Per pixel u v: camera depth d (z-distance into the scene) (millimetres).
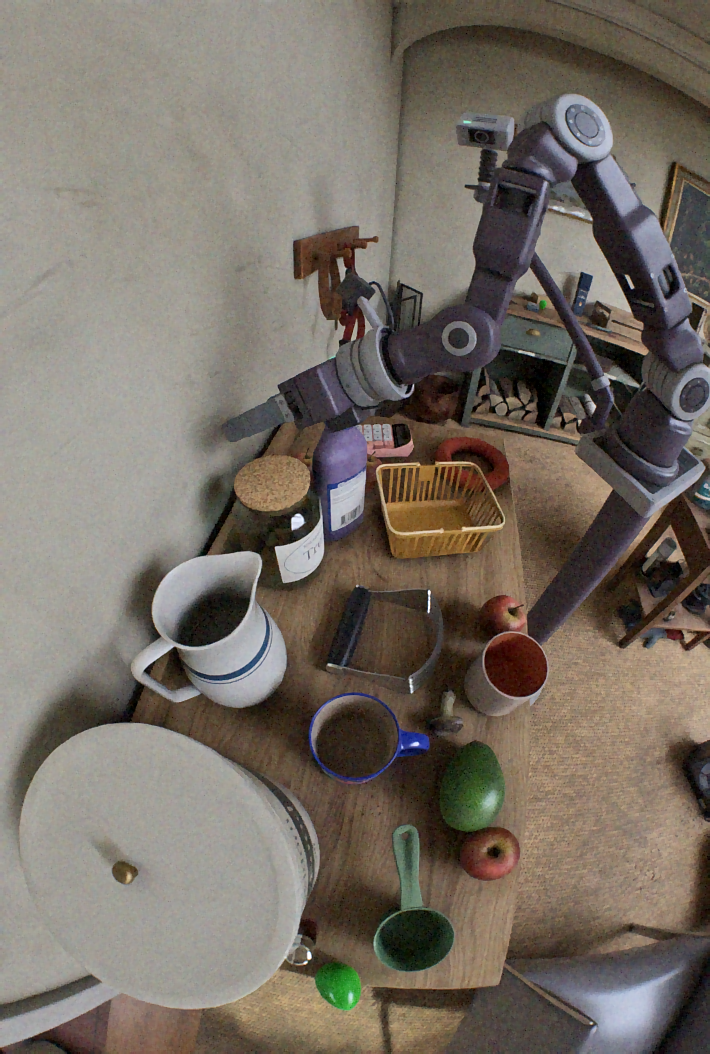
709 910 404
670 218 1187
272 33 200
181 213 272
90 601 283
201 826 153
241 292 451
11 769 165
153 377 325
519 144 190
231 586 346
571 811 853
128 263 236
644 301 287
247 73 225
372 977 181
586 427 556
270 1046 279
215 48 154
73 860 116
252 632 307
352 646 427
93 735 177
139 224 227
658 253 227
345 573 526
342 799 326
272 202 442
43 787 144
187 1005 66
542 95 927
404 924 227
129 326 268
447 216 1660
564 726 1062
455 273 1917
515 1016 199
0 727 165
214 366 439
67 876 107
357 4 301
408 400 2371
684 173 922
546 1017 156
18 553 197
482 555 556
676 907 483
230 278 412
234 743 360
